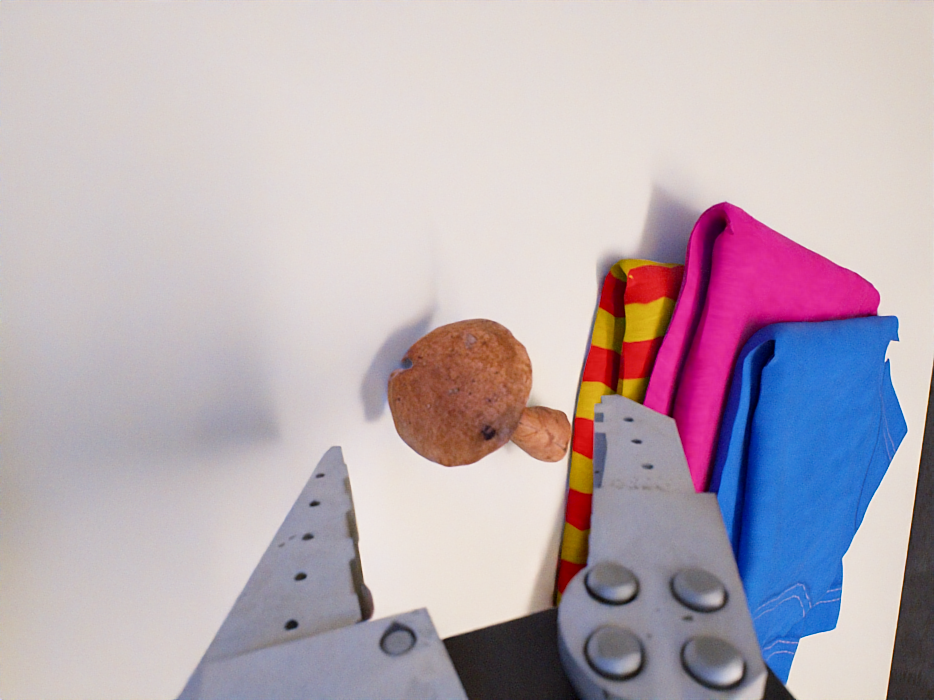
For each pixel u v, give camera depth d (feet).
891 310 1.041
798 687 1.037
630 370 0.648
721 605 0.238
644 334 0.644
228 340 0.463
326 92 0.478
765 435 0.698
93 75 0.396
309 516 0.364
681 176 0.711
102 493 0.430
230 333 0.463
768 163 0.799
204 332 0.453
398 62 0.507
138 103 0.411
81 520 0.425
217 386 0.463
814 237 0.881
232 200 0.451
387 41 0.500
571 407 0.664
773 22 0.767
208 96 0.434
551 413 0.584
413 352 0.514
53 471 0.412
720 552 0.261
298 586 0.307
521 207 0.594
